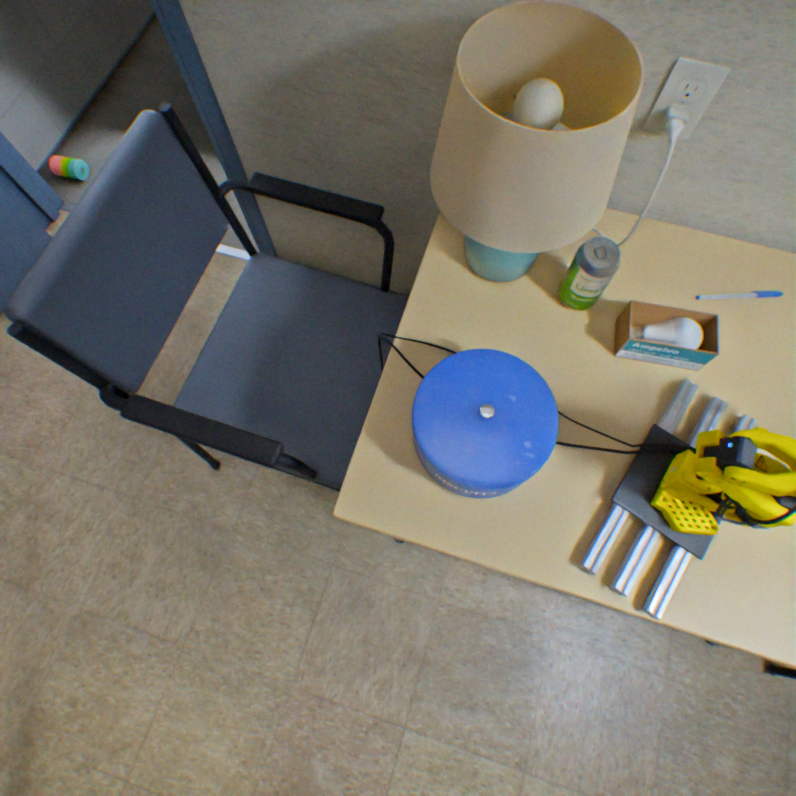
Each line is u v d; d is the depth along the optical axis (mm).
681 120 733
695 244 898
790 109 703
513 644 1339
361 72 854
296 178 1145
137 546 1428
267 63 895
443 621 1359
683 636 1345
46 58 1828
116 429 1551
